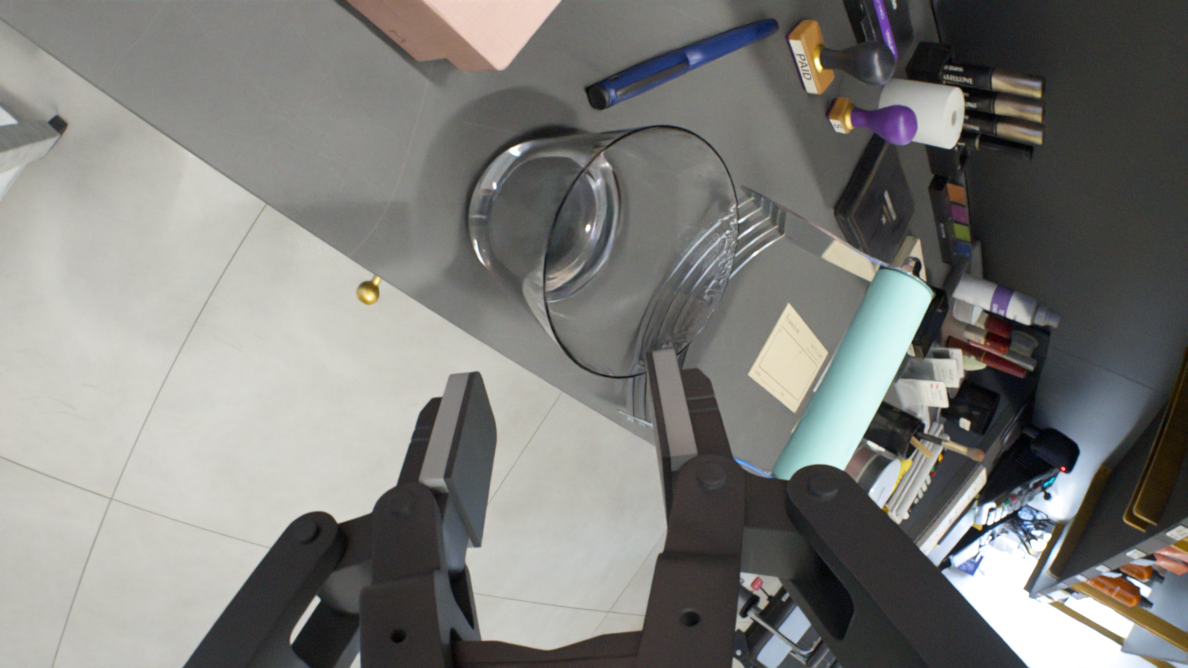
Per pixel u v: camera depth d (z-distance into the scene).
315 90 0.175
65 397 0.756
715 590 0.073
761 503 0.097
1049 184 0.514
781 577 0.099
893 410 0.567
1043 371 0.868
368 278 1.100
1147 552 0.455
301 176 0.183
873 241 0.457
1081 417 0.900
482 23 0.144
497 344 0.268
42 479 0.753
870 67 0.289
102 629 0.894
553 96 0.238
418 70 0.196
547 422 1.573
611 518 1.935
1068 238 0.560
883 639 0.072
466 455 0.116
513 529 1.640
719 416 0.117
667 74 0.254
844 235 0.446
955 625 0.067
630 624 2.330
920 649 0.065
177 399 0.909
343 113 0.185
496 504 1.559
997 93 0.404
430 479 0.104
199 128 0.154
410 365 1.235
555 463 1.653
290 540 0.092
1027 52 0.397
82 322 0.747
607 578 2.066
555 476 1.674
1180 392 0.445
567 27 0.228
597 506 1.858
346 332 1.108
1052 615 2.074
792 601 2.094
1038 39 0.377
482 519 0.121
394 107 0.196
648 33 0.256
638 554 2.140
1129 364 0.660
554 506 1.720
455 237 0.234
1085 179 0.469
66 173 0.657
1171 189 0.391
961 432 0.933
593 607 2.085
